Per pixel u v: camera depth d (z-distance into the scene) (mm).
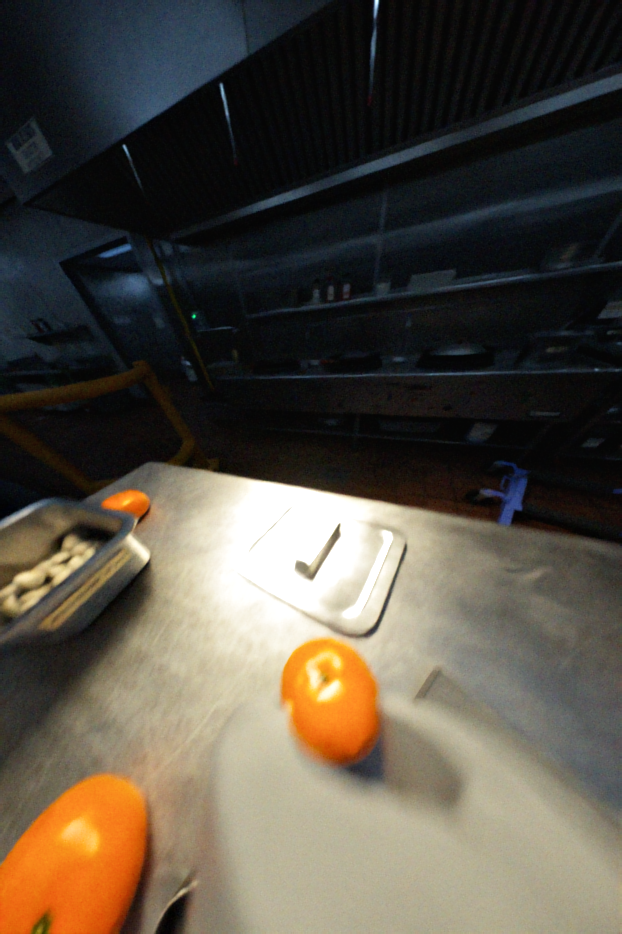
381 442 2025
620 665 171
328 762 129
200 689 184
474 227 1399
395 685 174
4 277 3015
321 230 1642
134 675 196
